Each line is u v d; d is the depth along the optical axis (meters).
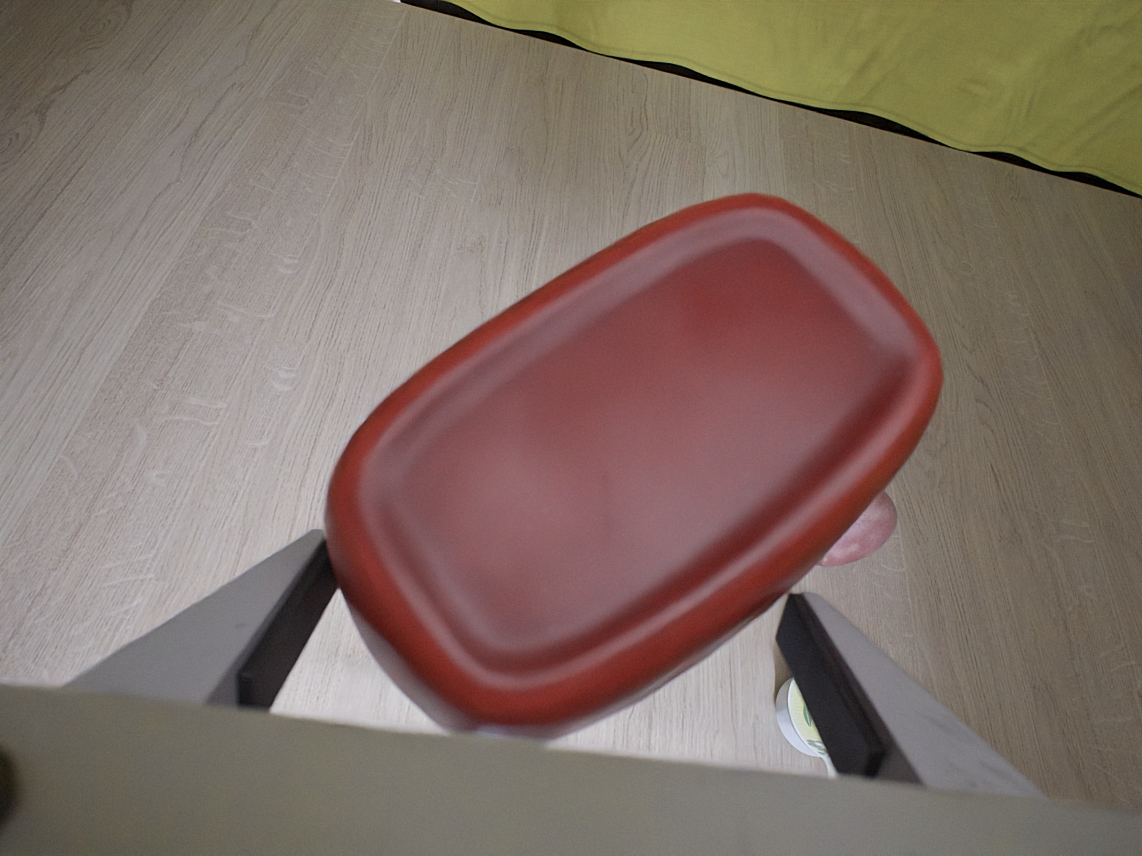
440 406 0.077
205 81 0.650
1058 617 0.528
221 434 0.474
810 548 0.073
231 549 0.436
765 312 0.082
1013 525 0.565
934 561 0.533
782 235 0.086
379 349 0.534
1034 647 0.511
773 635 0.476
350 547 0.071
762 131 0.784
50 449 0.446
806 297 0.084
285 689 0.401
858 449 0.075
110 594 0.409
